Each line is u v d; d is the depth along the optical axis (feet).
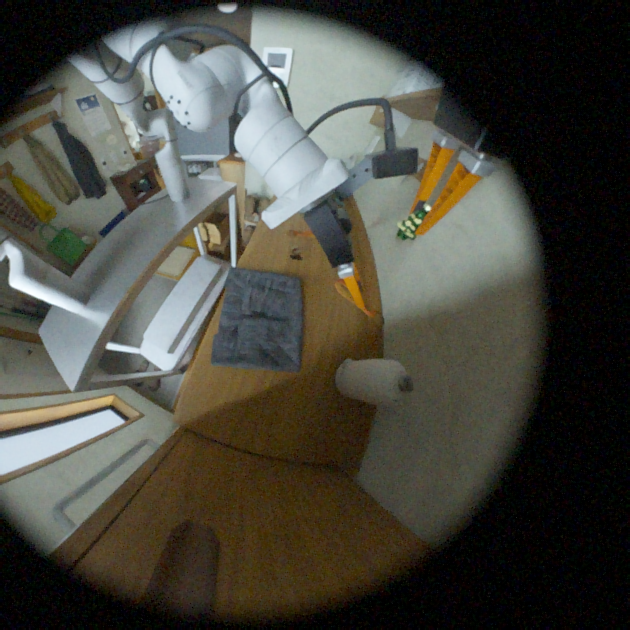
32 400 0.827
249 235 3.809
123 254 1.206
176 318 2.898
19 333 1.529
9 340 1.246
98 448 1.028
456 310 0.308
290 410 0.744
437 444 0.208
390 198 0.806
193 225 1.471
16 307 1.836
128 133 6.085
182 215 1.407
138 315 3.989
